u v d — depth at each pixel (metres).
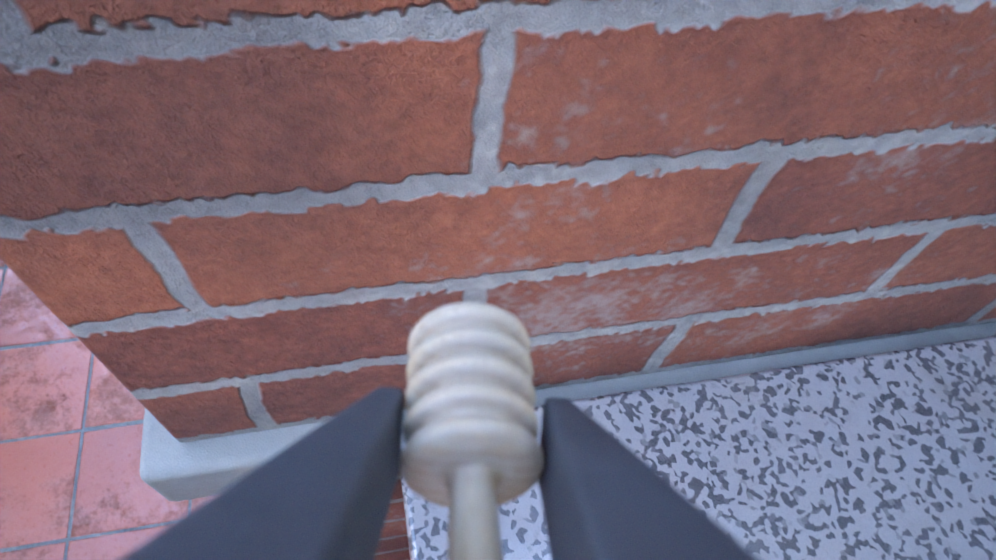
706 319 0.424
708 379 0.457
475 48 0.215
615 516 0.064
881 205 0.345
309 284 0.310
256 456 0.437
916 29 0.245
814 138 0.288
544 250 0.323
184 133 0.223
